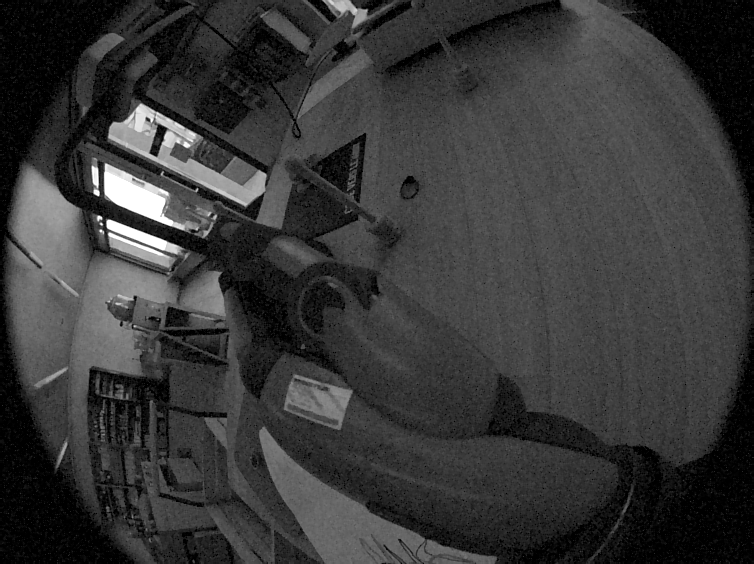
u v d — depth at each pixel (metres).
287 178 0.398
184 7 0.109
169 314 2.206
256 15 0.778
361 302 0.055
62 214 1.465
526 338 0.130
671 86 0.078
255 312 0.073
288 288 0.063
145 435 3.412
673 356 0.072
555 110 0.149
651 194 0.096
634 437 0.073
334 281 0.057
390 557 0.119
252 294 0.081
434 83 0.248
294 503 0.180
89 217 2.365
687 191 0.078
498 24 0.215
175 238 0.160
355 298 0.055
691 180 0.075
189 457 2.657
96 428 2.628
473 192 0.179
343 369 0.052
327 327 0.055
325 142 0.356
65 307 2.210
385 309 0.055
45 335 1.441
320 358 0.057
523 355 0.128
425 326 0.053
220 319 2.441
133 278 4.227
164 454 3.588
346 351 0.052
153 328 1.948
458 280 0.167
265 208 0.416
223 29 0.825
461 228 0.177
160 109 1.239
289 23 0.850
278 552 0.349
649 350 0.083
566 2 0.152
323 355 0.058
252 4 0.728
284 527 0.182
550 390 0.113
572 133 0.138
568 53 0.147
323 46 0.477
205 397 2.616
